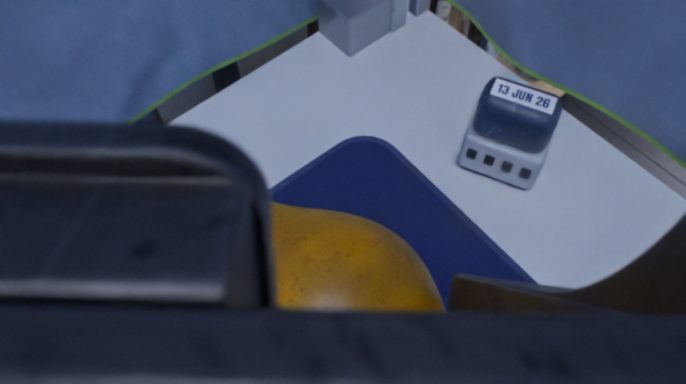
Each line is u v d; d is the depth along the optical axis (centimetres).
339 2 40.6
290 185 36.8
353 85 41.4
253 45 42.5
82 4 31.7
